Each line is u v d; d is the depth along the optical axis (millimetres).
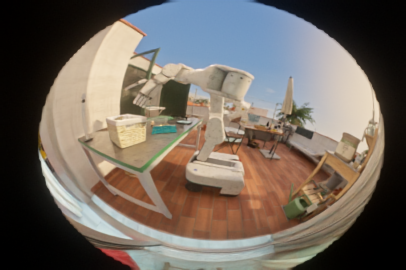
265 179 1246
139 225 354
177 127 754
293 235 185
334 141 1226
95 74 235
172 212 613
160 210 430
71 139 227
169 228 432
